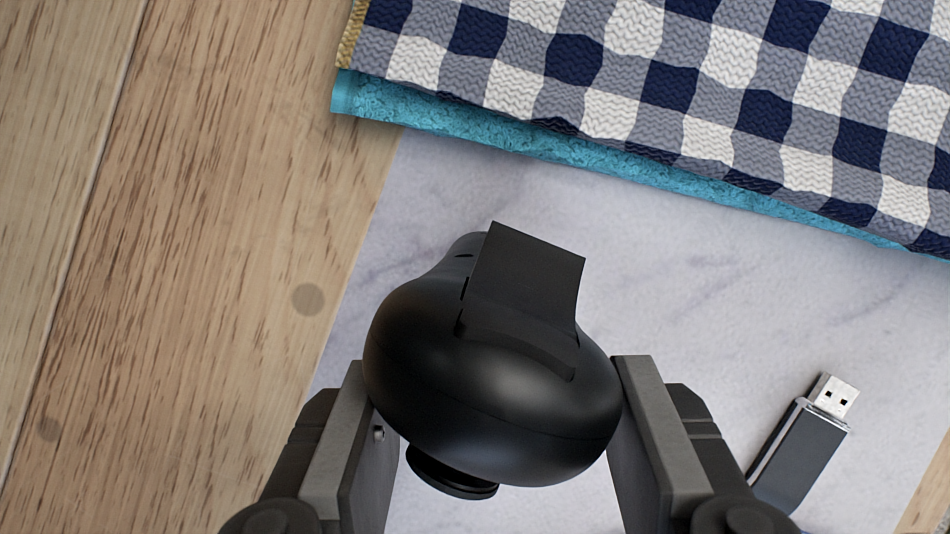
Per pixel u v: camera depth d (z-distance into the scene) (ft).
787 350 0.709
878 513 0.729
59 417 0.762
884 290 0.695
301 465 0.298
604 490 0.742
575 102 0.614
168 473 0.764
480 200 0.704
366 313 0.727
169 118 0.707
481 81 0.618
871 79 0.617
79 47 0.702
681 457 0.273
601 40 0.624
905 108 0.619
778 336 0.708
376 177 0.705
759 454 0.727
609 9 0.621
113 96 0.708
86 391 0.755
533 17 0.625
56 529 0.782
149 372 0.748
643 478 0.284
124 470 0.767
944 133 0.620
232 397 0.747
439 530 0.758
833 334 0.705
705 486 0.256
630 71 0.625
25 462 0.772
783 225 0.692
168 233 0.725
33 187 0.725
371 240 0.716
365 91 0.655
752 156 0.603
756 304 0.704
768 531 0.222
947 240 0.599
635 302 0.711
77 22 0.698
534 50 0.627
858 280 0.695
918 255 0.689
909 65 0.614
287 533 0.237
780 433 0.705
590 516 0.747
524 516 0.751
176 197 0.719
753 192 0.645
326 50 0.689
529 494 0.747
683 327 0.712
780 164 0.602
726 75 0.623
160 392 0.751
